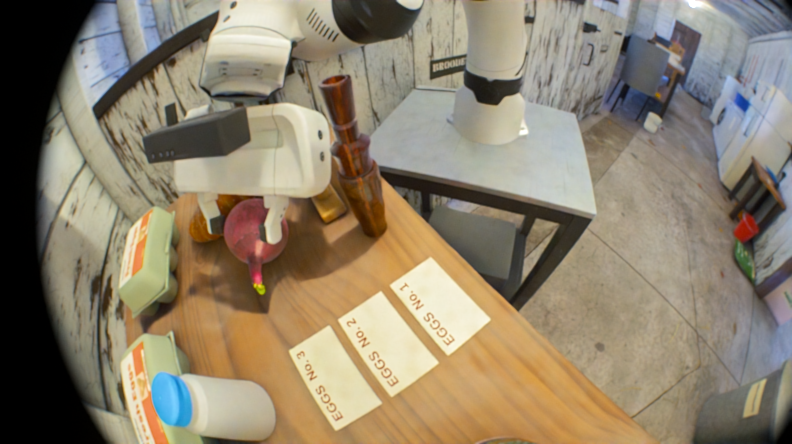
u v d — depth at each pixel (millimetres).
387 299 223
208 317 188
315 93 552
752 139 1119
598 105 2156
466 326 207
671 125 2468
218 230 194
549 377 175
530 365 183
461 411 160
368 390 168
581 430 138
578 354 896
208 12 888
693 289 1015
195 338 168
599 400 154
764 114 850
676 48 2994
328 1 153
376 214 235
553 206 413
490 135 493
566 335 958
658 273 1116
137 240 163
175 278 209
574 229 438
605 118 2255
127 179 265
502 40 345
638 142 2010
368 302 219
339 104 148
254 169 169
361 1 148
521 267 957
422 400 166
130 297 125
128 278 128
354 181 195
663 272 1117
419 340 199
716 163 2011
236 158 166
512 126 492
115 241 224
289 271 236
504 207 455
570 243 472
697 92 4191
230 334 182
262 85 167
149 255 158
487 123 477
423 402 165
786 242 599
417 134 526
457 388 173
